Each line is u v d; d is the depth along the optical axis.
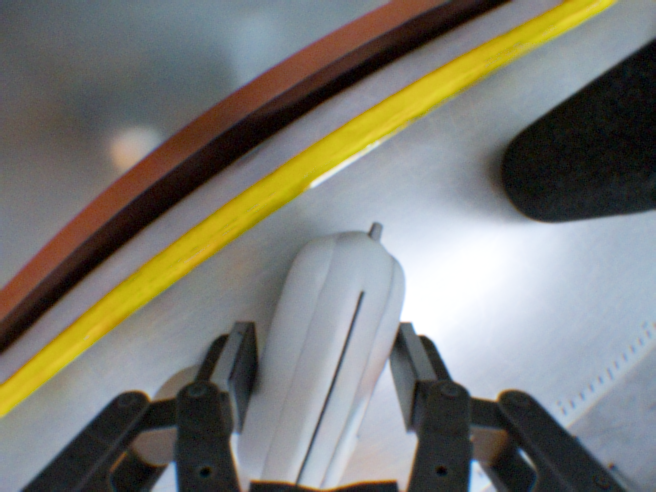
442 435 0.071
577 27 0.227
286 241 0.236
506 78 0.230
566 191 0.156
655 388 1.086
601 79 0.117
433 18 0.241
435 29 0.246
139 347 0.240
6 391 0.190
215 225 0.184
